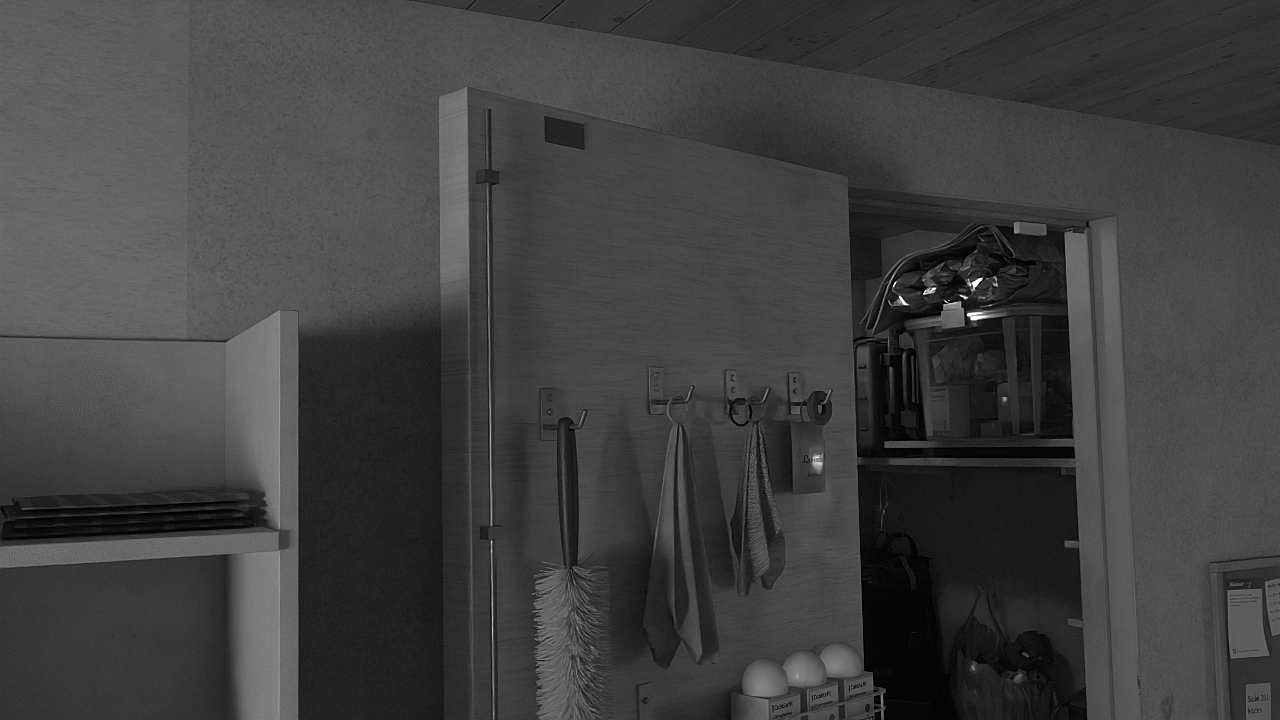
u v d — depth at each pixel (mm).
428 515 1459
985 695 2688
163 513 1095
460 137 1259
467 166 1249
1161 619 2088
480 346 1244
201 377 1332
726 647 1477
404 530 1443
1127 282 2110
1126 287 2108
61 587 1249
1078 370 2163
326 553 1396
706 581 1380
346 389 1422
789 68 1780
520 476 1270
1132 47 1734
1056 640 2776
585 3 1516
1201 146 2239
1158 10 1583
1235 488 2213
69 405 1265
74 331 1283
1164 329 2149
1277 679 2216
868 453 2832
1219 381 2214
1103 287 2130
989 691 2686
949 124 1930
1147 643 2066
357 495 1419
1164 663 2084
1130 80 1897
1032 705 2657
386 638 1423
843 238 1706
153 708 1283
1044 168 2029
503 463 1255
